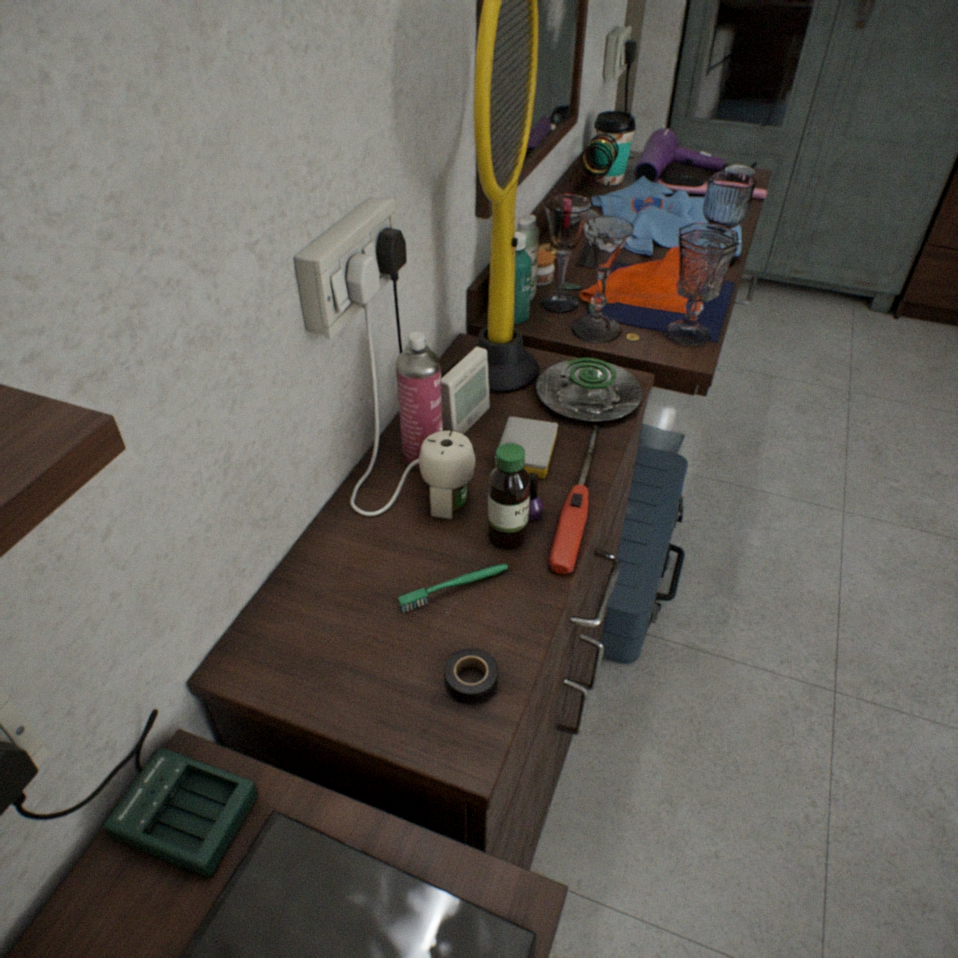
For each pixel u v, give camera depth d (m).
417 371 0.877
